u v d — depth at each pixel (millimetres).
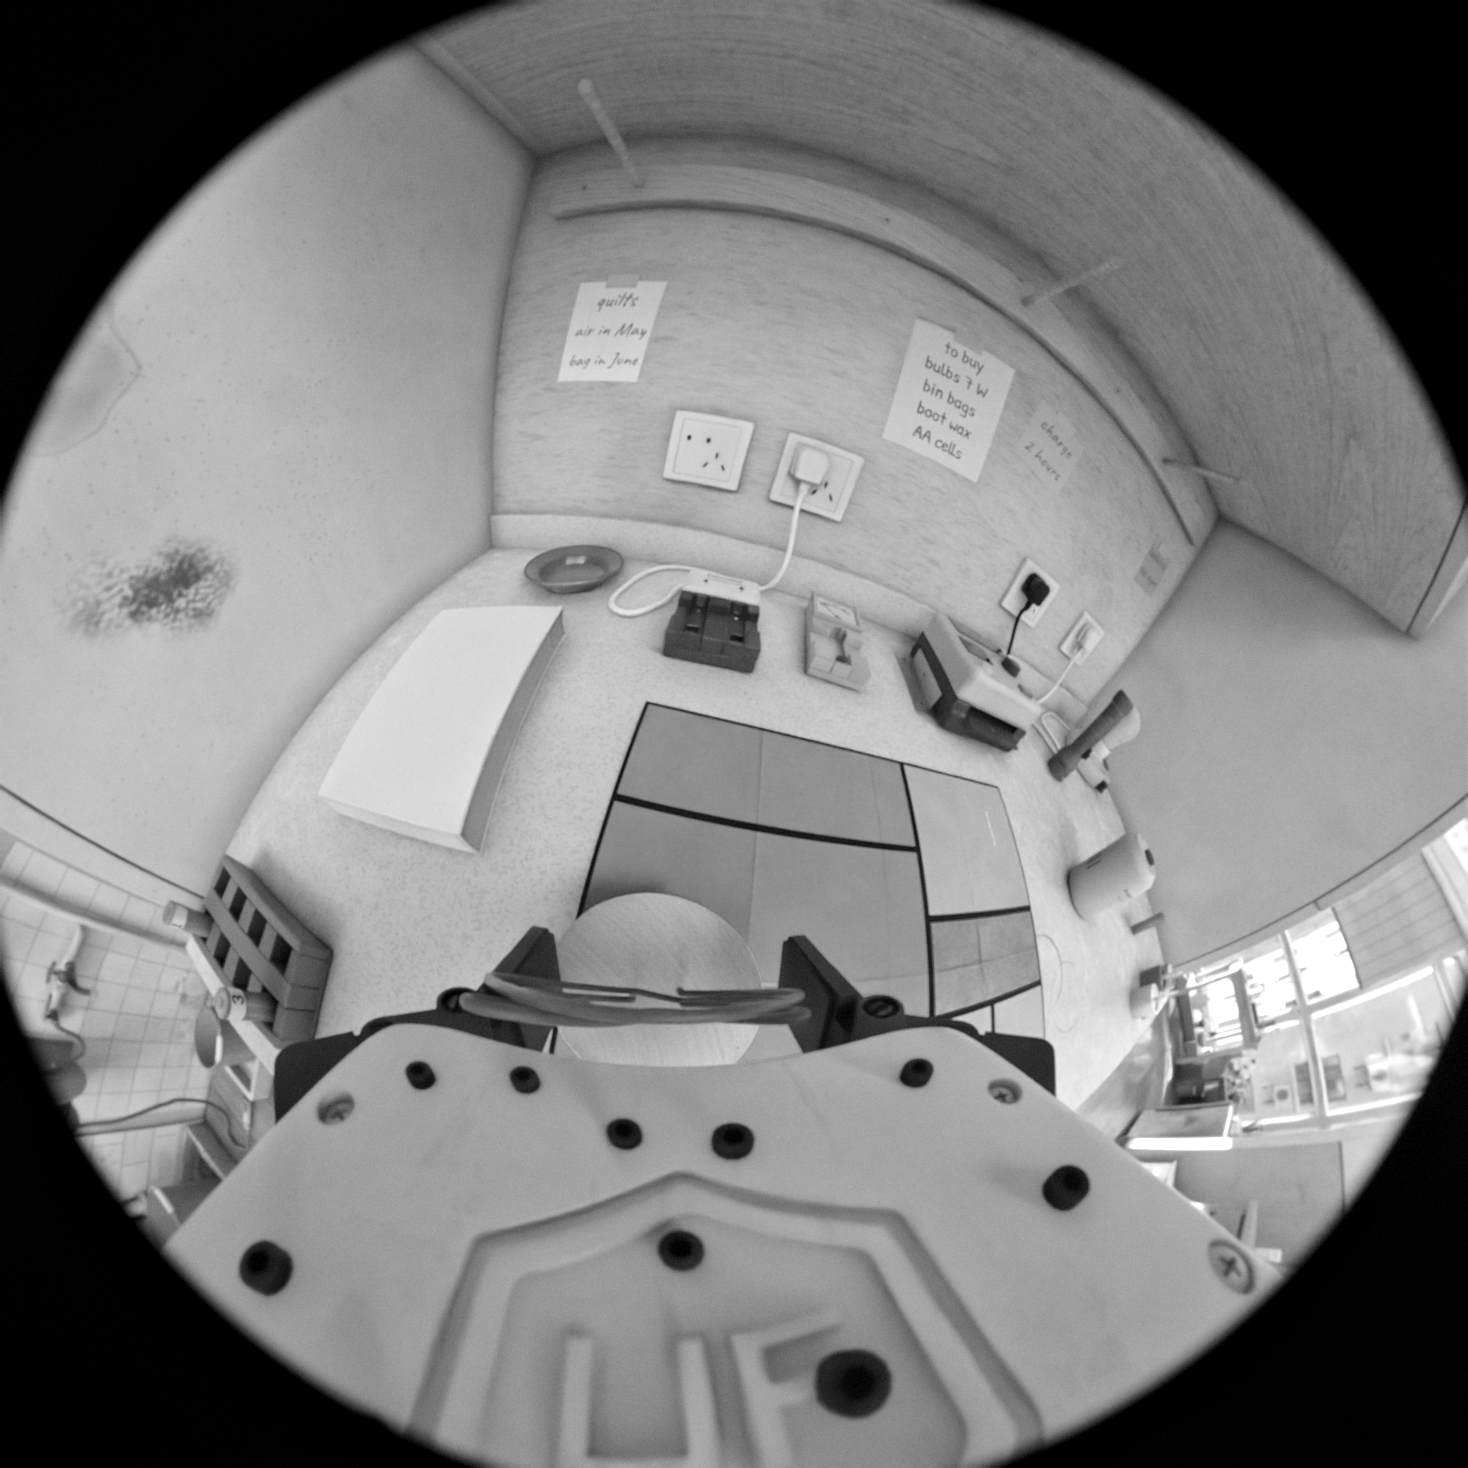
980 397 164
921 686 326
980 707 268
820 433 248
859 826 200
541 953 73
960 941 158
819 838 189
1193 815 168
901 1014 54
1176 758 216
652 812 176
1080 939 164
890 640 384
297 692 110
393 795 109
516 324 119
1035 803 265
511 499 303
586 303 120
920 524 305
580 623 266
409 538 194
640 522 334
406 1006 69
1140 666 300
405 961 83
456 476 214
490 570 303
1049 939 163
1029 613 341
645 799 180
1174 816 204
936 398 184
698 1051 84
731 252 84
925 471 254
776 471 288
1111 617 296
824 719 257
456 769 130
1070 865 220
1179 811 196
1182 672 206
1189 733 193
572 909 134
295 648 99
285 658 91
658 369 198
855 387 199
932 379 168
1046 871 209
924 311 107
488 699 161
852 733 255
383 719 132
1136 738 307
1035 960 150
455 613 206
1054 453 174
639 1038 83
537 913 127
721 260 93
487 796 145
